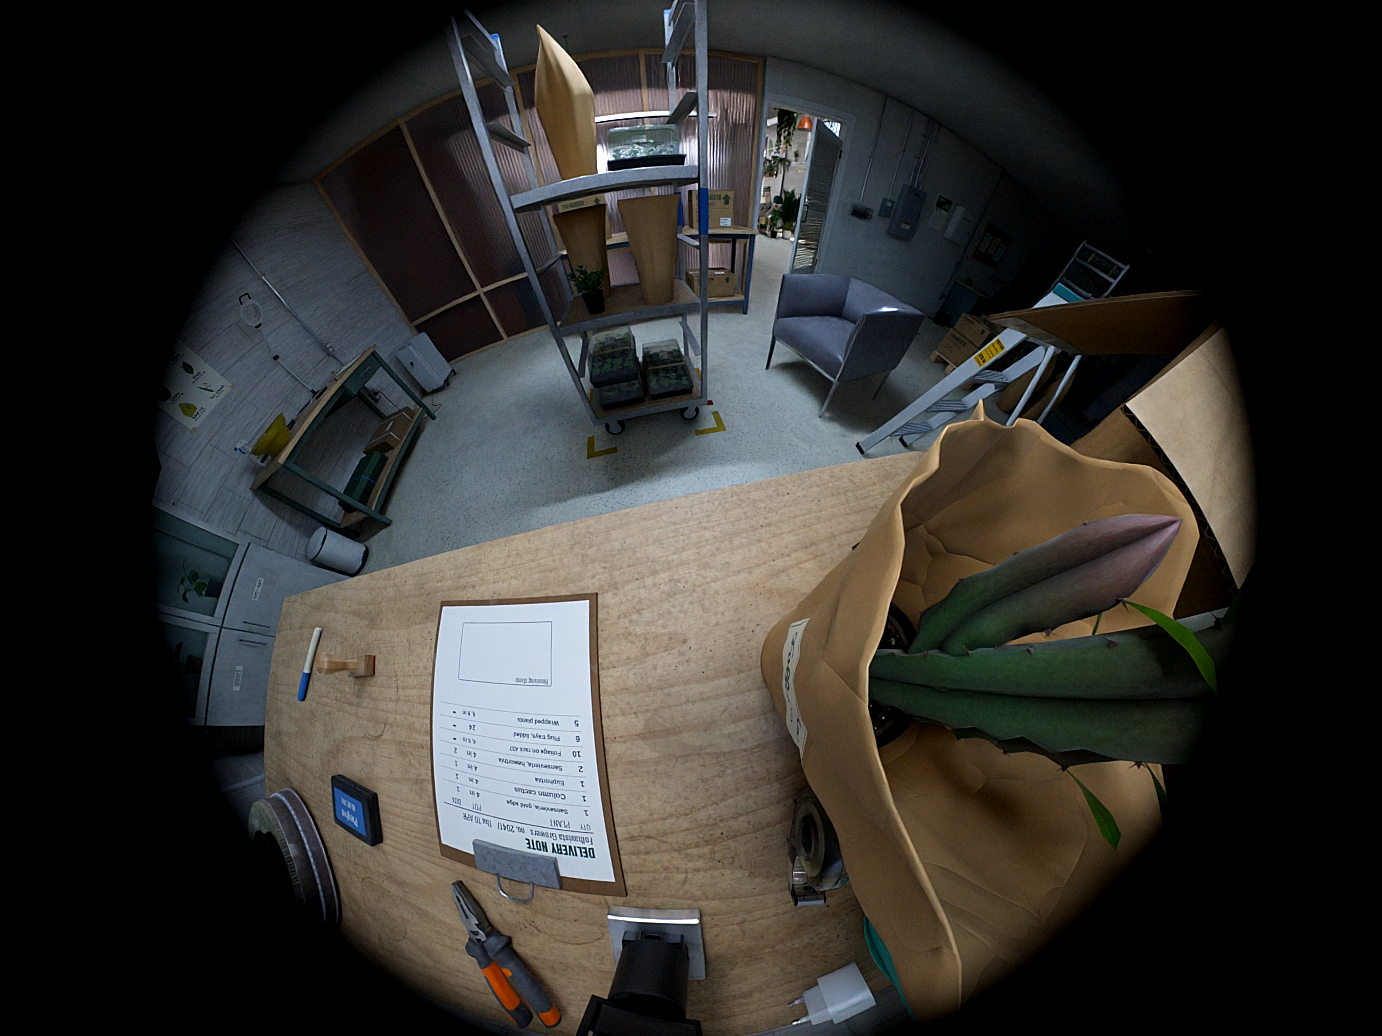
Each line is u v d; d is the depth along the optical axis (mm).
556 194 441
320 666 122
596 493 1318
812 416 1580
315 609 205
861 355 1162
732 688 202
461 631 214
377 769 126
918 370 1987
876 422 1573
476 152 1794
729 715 191
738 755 174
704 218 608
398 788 123
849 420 1571
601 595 241
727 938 84
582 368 1143
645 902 105
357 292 986
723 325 2237
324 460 965
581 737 176
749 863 125
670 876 120
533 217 4702
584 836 133
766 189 8048
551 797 148
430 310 1745
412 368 1639
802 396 1680
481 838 116
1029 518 67
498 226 3098
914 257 2160
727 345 2026
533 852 118
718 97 3622
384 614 218
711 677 206
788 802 152
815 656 61
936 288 2548
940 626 73
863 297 1246
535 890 99
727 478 1347
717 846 135
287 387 611
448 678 189
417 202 859
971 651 55
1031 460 54
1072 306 65
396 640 204
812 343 1317
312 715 129
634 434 1513
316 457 898
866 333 1028
